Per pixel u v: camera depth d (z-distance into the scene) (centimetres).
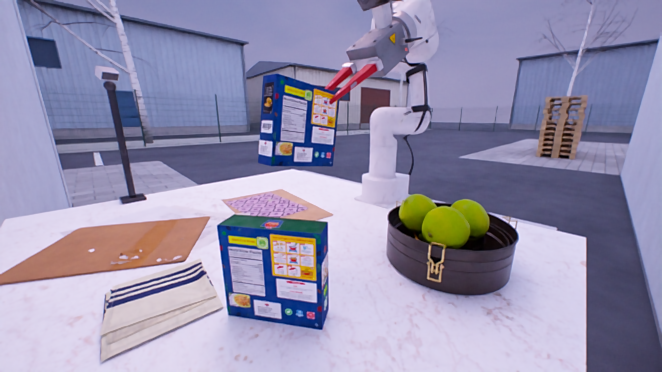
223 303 35.6
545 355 28.0
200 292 36.5
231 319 32.8
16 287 38.7
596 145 999.0
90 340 29.6
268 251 29.7
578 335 30.6
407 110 72.3
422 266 38.4
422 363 27.0
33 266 43.4
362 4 47.3
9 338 29.8
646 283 166.8
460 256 35.5
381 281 40.5
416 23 48.9
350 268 43.9
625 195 356.8
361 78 43.8
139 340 29.2
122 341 29.0
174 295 35.9
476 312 34.1
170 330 31.0
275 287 30.8
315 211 70.0
